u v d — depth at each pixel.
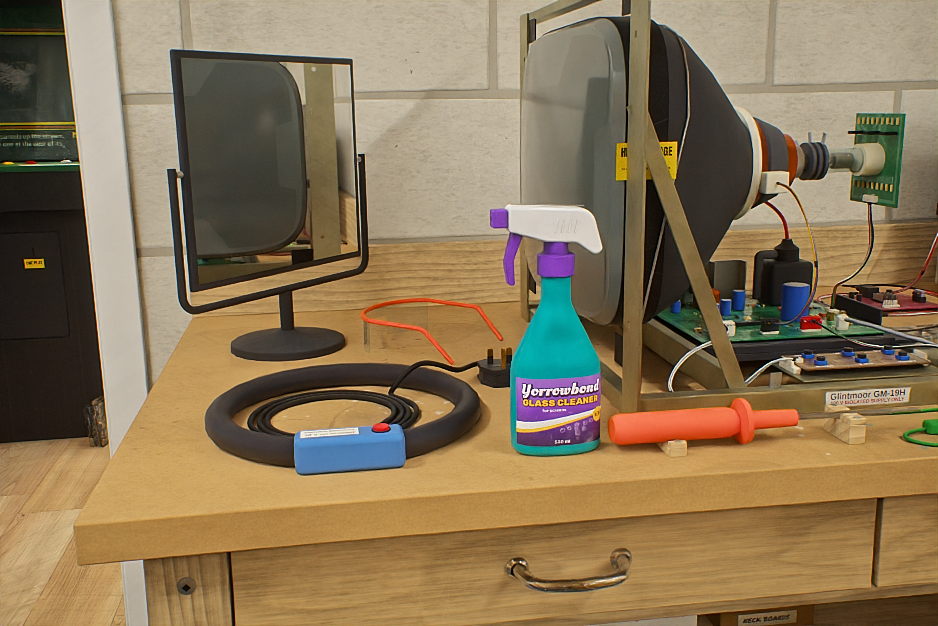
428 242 1.481
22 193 2.990
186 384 1.089
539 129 1.118
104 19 1.333
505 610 0.847
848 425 0.864
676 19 1.474
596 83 0.928
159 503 0.762
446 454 0.856
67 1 1.321
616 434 0.839
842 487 0.828
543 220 0.811
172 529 0.741
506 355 1.077
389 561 0.819
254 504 0.756
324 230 1.281
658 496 0.802
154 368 1.462
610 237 0.922
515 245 0.817
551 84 1.068
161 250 1.427
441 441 0.860
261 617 0.812
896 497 0.885
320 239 1.276
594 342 1.247
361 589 0.821
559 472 0.810
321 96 1.249
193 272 1.099
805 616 1.487
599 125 0.924
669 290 0.951
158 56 1.368
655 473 0.805
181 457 0.861
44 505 2.729
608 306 0.953
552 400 0.832
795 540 0.878
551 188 1.073
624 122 0.893
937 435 0.887
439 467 0.826
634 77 0.863
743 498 0.815
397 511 0.768
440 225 1.483
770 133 1.097
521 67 1.322
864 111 1.554
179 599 0.797
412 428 0.851
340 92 1.280
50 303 3.175
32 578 2.307
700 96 0.919
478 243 1.480
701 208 0.944
